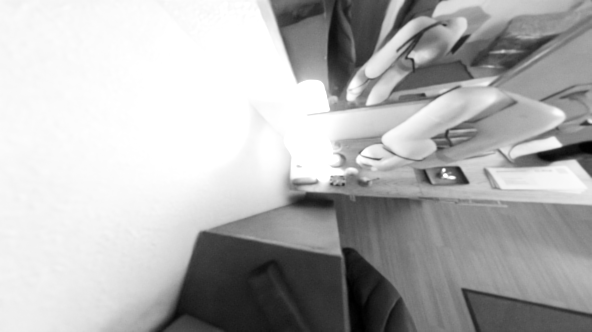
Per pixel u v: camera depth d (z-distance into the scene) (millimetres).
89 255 157
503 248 927
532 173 490
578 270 808
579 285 787
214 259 246
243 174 440
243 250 238
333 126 655
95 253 161
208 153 318
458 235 1016
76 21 157
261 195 545
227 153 376
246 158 460
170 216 237
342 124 632
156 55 229
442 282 943
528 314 793
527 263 872
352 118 576
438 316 888
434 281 956
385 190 612
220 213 342
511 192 492
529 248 895
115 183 179
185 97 273
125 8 196
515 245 917
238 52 315
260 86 417
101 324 162
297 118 596
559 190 458
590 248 828
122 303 179
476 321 836
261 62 338
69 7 153
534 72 333
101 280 164
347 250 809
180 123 261
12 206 121
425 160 379
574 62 305
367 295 487
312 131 550
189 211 269
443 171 570
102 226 167
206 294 226
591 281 782
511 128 239
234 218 390
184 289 240
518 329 783
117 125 183
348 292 572
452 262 968
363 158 453
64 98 147
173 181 244
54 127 141
